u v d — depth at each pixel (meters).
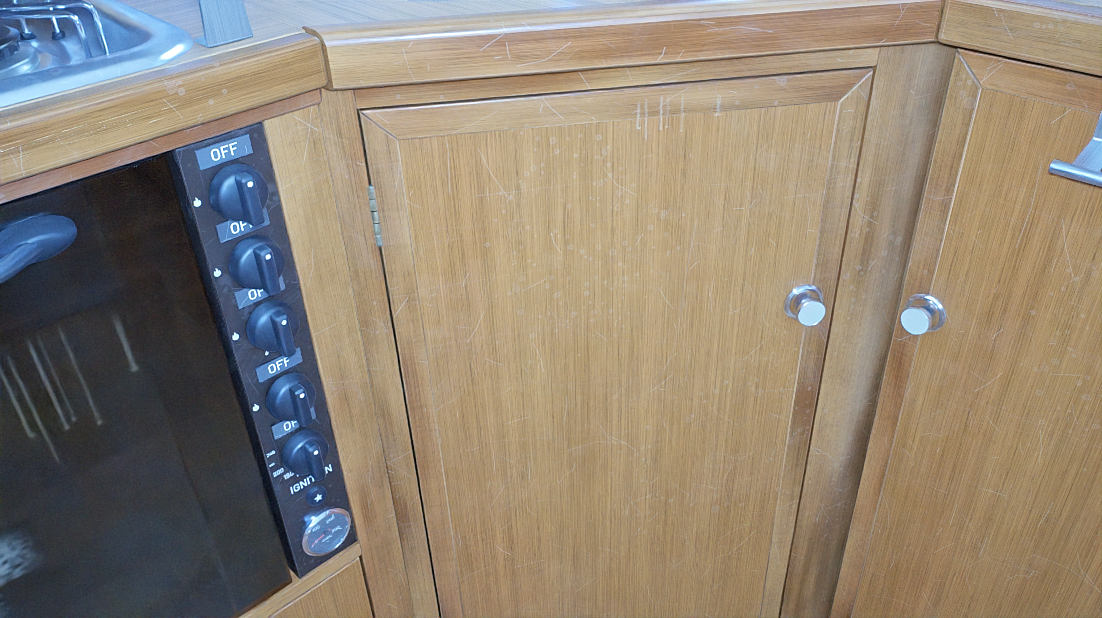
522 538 0.953
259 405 0.725
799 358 0.867
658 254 0.778
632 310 0.807
